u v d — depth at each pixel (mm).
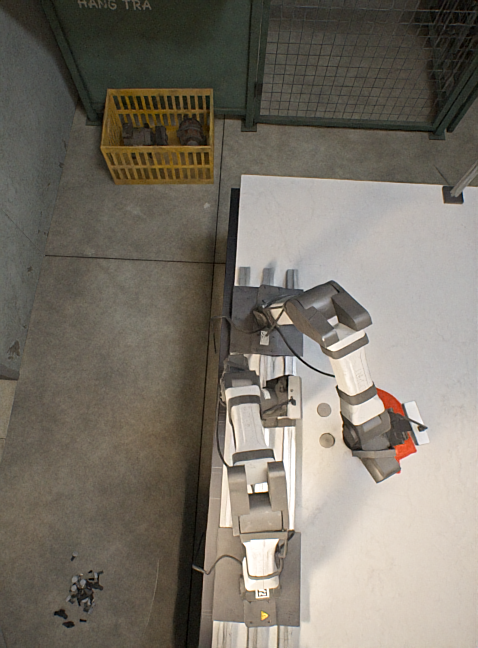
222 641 866
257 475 638
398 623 900
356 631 896
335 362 681
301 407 832
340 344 641
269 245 1191
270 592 766
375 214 1222
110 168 1972
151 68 1901
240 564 845
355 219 1217
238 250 1187
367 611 907
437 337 1103
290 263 1173
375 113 2078
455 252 1181
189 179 2053
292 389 839
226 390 765
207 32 1722
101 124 2211
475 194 1241
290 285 1119
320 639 891
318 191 1247
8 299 1680
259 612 869
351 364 660
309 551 945
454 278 1156
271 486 604
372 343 1099
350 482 991
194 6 1624
